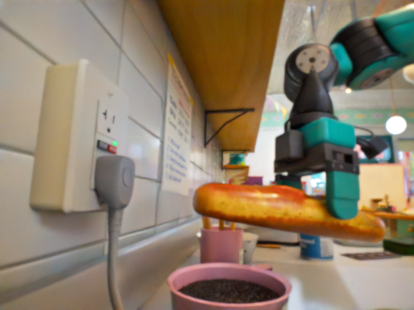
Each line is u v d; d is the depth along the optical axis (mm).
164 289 355
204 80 700
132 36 339
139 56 362
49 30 194
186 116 637
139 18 364
